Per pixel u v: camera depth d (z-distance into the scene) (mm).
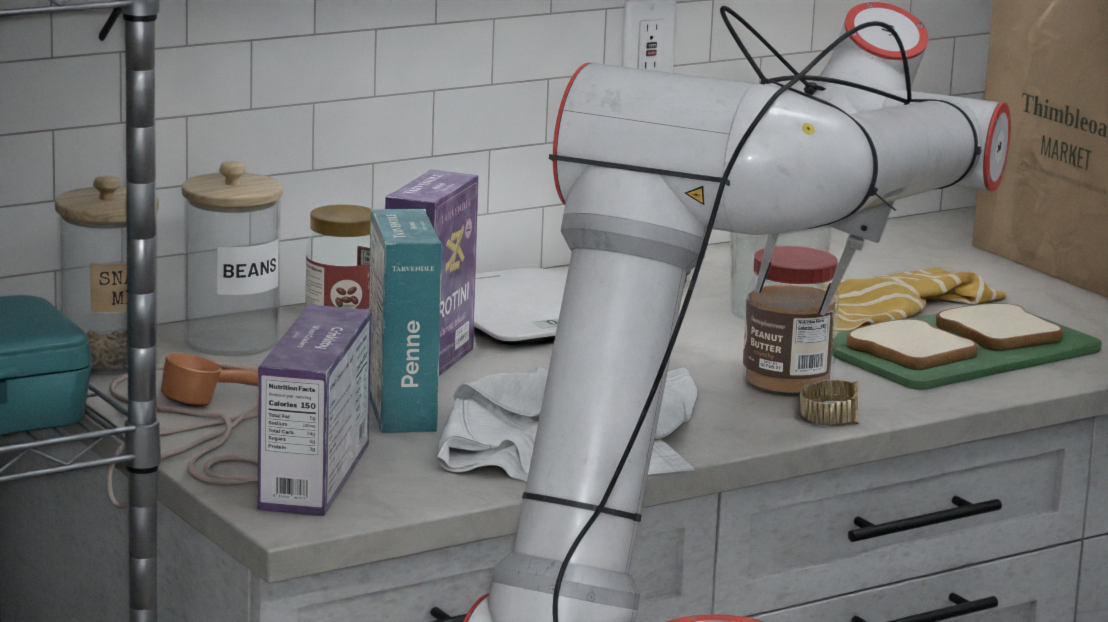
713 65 3336
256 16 2990
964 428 2854
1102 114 3232
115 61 2915
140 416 2520
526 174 3234
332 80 3061
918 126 2318
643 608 2721
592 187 2176
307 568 2465
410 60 3108
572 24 3211
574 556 2149
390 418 2727
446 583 2594
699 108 2157
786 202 2146
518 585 2148
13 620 2997
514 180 3227
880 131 2217
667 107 2165
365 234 2985
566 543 2151
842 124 2163
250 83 3008
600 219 2166
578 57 3228
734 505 2748
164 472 2608
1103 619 3084
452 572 2584
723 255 3366
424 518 2524
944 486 2908
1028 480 2973
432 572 2572
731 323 3111
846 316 3138
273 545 2450
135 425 2522
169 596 2640
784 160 2134
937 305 3206
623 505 2165
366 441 2683
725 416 2816
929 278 3232
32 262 2927
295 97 3042
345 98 3076
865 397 2889
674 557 2735
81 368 2534
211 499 2548
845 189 2159
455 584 2600
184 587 2608
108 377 2856
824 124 2152
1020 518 2975
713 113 2151
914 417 2836
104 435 2506
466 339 2964
